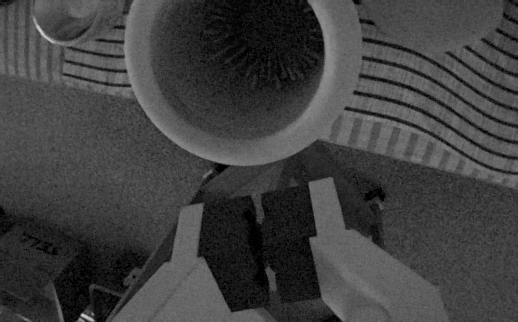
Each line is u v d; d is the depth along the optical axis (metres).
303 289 0.078
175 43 0.182
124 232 1.534
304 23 0.265
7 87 1.393
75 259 1.527
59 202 1.554
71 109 1.367
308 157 1.018
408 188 1.228
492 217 1.202
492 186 1.163
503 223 1.201
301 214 0.075
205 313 0.073
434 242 1.282
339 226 0.069
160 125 0.169
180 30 0.184
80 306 1.626
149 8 0.149
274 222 0.075
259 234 0.088
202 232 0.077
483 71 0.254
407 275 0.056
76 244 1.585
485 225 1.219
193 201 1.092
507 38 0.240
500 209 1.185
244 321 0.459
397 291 0.054
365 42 0.266
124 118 1.336
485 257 1.264
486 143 0.272
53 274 1.401
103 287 1.336
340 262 0.062
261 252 0.087
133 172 1.413
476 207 1.202
